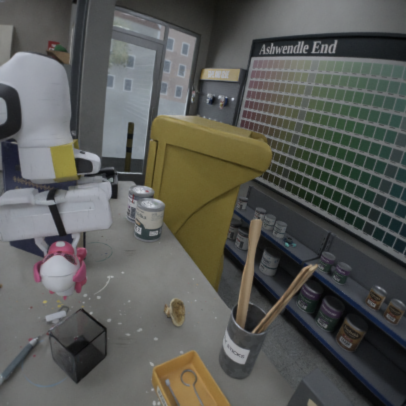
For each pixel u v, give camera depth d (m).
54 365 0.427
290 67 2.397
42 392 0.375
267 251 2.308
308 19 2.208
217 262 1.525
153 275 0.741
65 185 0.607
